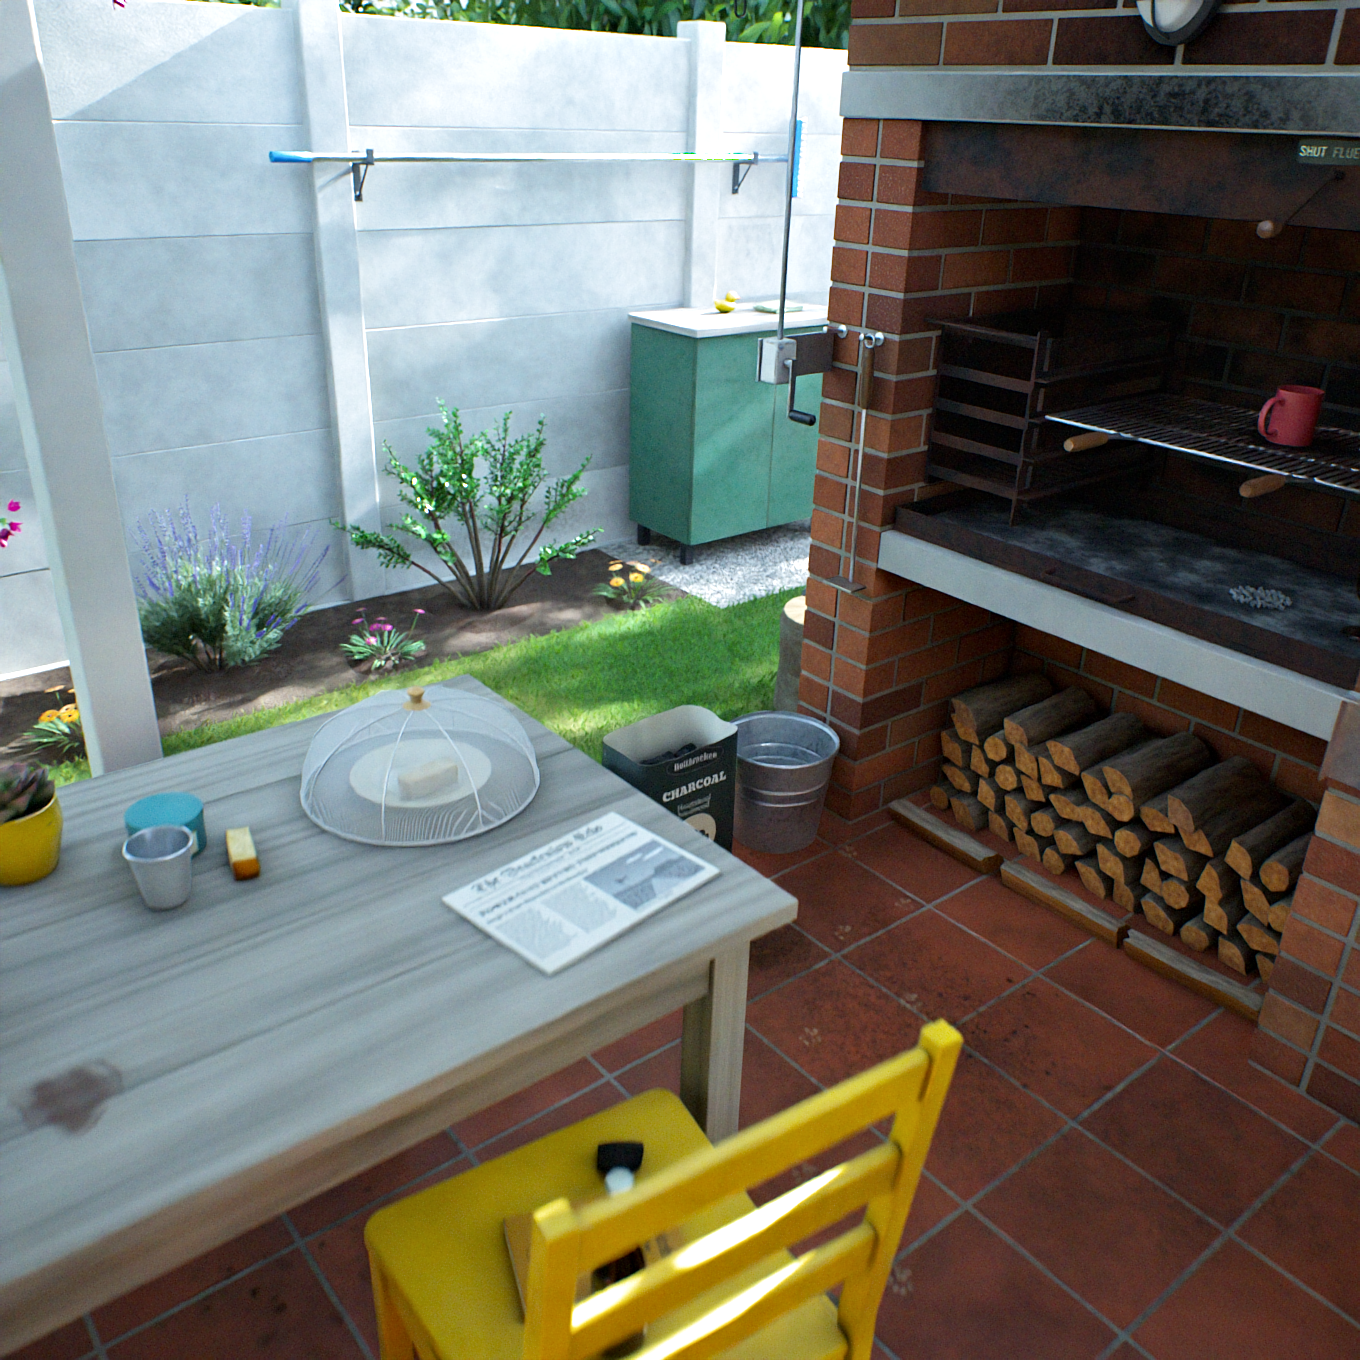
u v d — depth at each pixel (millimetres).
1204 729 2900
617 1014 1449
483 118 4069
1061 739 2857
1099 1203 2042
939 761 3258
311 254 3870
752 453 4752
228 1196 1113
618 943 1429
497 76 4049
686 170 4648
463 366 4345
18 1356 1737
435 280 4166
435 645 4036
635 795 1736
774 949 2632
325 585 4304
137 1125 1156
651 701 3654
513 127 4147
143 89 3417
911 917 2756
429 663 3907
